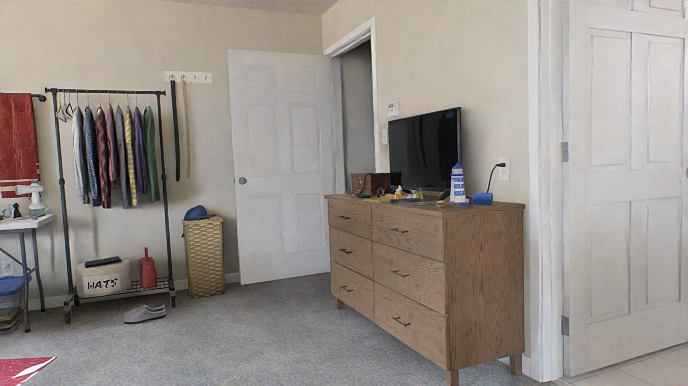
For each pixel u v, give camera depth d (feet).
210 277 12.076
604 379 6.845
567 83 6.568
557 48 6.587
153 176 10.872
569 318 6.803
